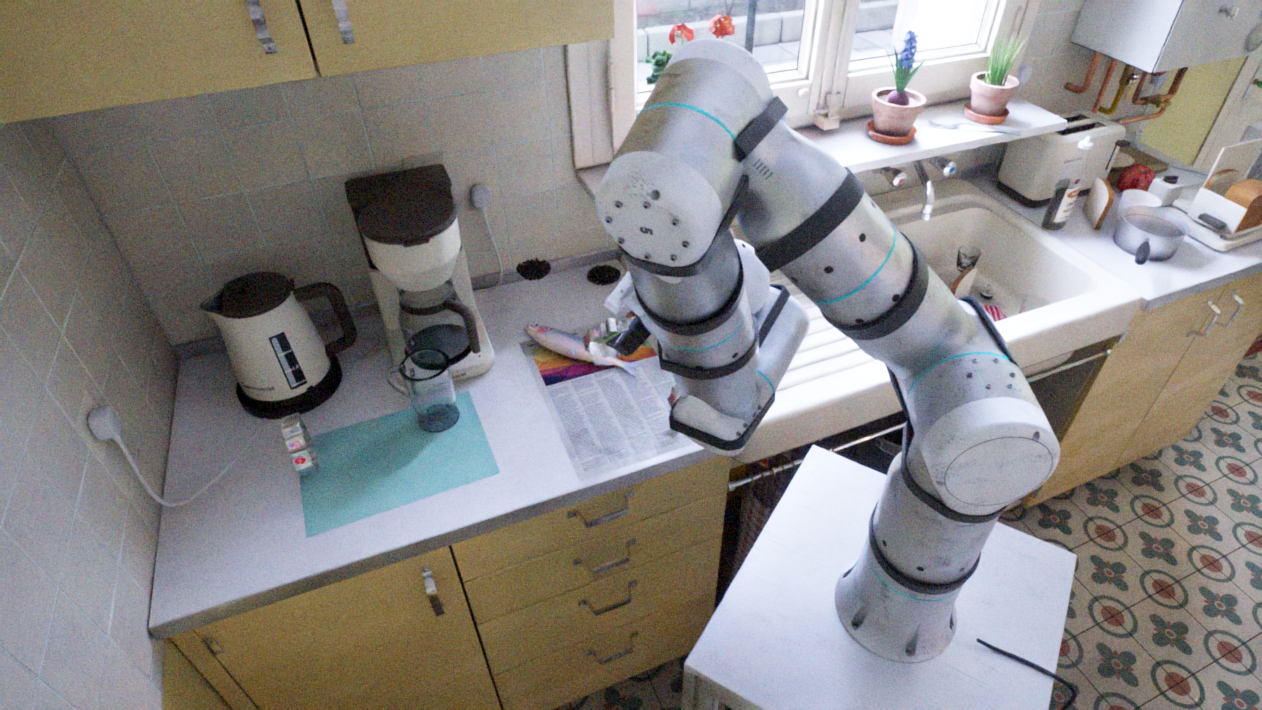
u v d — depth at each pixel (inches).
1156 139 86.87
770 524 41.69
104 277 43.91
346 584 42.41
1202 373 77.38
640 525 51.03
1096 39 68.42
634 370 52.88
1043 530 82.47
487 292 60.24
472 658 52.75
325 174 50.09
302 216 51.21
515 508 43.36
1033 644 36.11
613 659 58.77
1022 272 69.54
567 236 61.30
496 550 46.17
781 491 55.83
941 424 26.62
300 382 48.32
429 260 45.03
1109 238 67.70
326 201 51.27
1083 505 85.21
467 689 55.13
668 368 30.32
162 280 49.87
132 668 34.58
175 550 40.79
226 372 52.41
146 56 31.80
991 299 71.57
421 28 35.76
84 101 31.84
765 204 23.98
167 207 47.20
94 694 30.75
